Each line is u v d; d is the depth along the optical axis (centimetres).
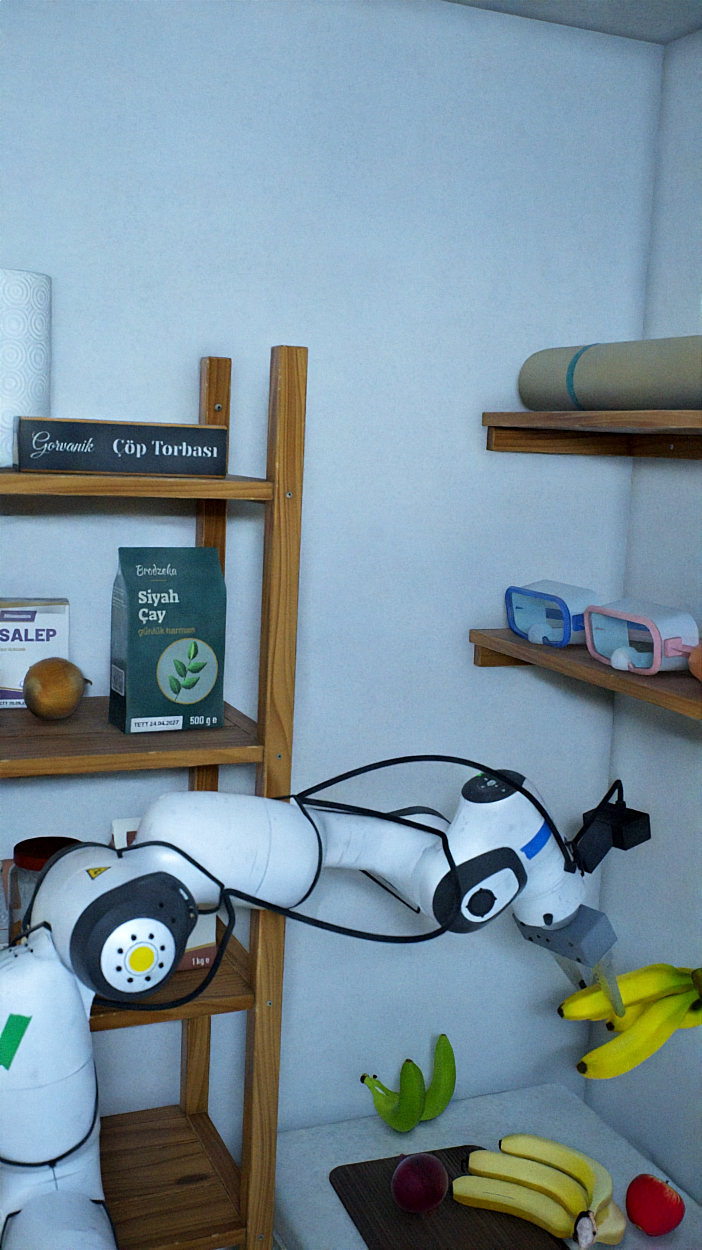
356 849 139.5
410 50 170.9
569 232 184.4
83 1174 123.1
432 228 176.0
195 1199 157.4
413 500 181.0
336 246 170.9
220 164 163.2
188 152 161.4
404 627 183.4
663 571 187.8
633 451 190.8
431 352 178.7
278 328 169.4
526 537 189.2
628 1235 162.2
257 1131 150.4
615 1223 158.6
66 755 135.4
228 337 166.9
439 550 183.8
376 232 172.8
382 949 190.0
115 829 150.9
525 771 195.3
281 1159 175.8
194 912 116.1
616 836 146.2
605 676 155.4
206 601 148.1
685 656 152.2
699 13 172.0
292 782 180.1
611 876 201.2
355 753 183.4
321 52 166.2
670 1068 187.9
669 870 187.5
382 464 178.3
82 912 111.8
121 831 151.1
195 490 136.2
